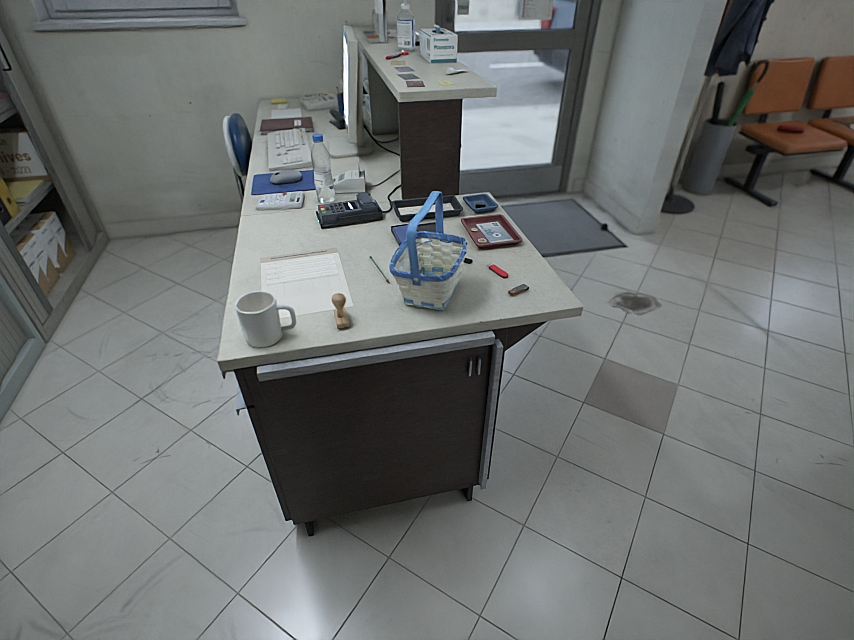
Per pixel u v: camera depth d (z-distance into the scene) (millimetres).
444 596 1332
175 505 1546
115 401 1898
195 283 2562
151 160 2741
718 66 2695
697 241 2945
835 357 2115
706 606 1314
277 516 1518
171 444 1735
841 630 1269
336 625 1275
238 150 1974
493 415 1275
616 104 3012
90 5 2359
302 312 1130
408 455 1341
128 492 1582
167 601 1320
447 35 1729
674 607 1312
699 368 2057
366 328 1085
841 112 3661
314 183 1735
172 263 2722
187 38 2444
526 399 1913
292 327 1045
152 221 2935
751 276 2634
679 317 2340
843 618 1292
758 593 1341
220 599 1324
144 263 2721
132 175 2764
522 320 1134
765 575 1380
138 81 2504
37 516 1515
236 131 1970
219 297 2460
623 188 3064
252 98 2674
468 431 1340
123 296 2465
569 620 1286
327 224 1463
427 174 1599
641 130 2818
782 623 1282
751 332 2251
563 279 2604
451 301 1168
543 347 2162
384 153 2001
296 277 1249
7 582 1358
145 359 2091
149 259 2756
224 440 1750
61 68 2397
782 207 3335
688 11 2357
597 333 2241
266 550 1432
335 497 1379
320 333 1070
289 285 1220
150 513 1524
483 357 1178
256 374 1043
